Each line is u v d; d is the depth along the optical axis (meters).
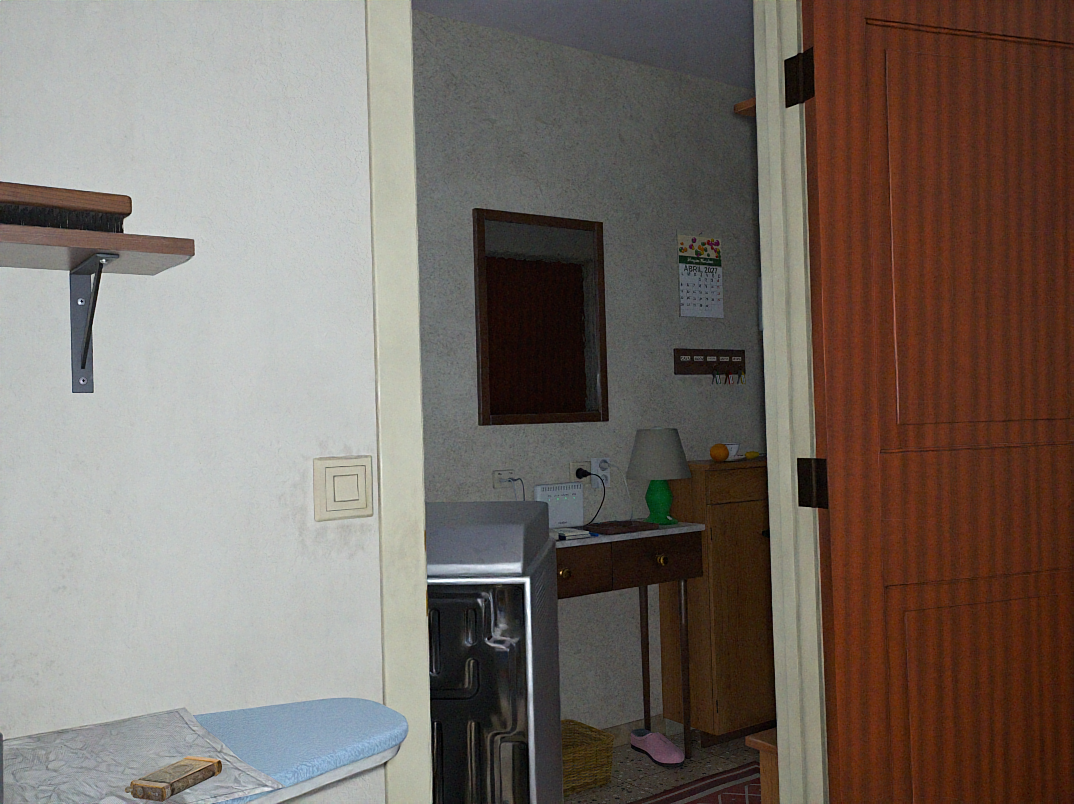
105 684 1.128
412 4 3.173
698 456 3.871
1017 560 1.924
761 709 3.603
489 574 1.925
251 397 1.233
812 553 1.826
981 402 1.911
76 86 1.131
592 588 3.142
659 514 3.458
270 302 1.251
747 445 4.028
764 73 1.906
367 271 1.329
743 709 3.551
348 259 1.313
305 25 1.290
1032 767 1.927
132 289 1.157
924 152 1.881
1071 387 1.989
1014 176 1.954
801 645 1.850
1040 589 1.954
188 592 1.182
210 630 1.196
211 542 1.200
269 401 1.246
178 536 1.178
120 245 0.998
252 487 1.230
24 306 1.093
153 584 1.160
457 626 1.936
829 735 1.798
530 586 1.918
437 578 1.936
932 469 1.862
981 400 1.911
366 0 1.331
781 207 1.861
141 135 1.169
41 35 1.112
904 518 1.837
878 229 1.847
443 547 1.964
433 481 3.197
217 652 1.200
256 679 1.226
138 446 1.155
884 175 1.855
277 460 1.249
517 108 3.432
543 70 3.501
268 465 1.243
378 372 1.321
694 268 3.882
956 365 1.893
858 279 1.816
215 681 1.197
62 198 1.011
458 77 3.299
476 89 3.338
